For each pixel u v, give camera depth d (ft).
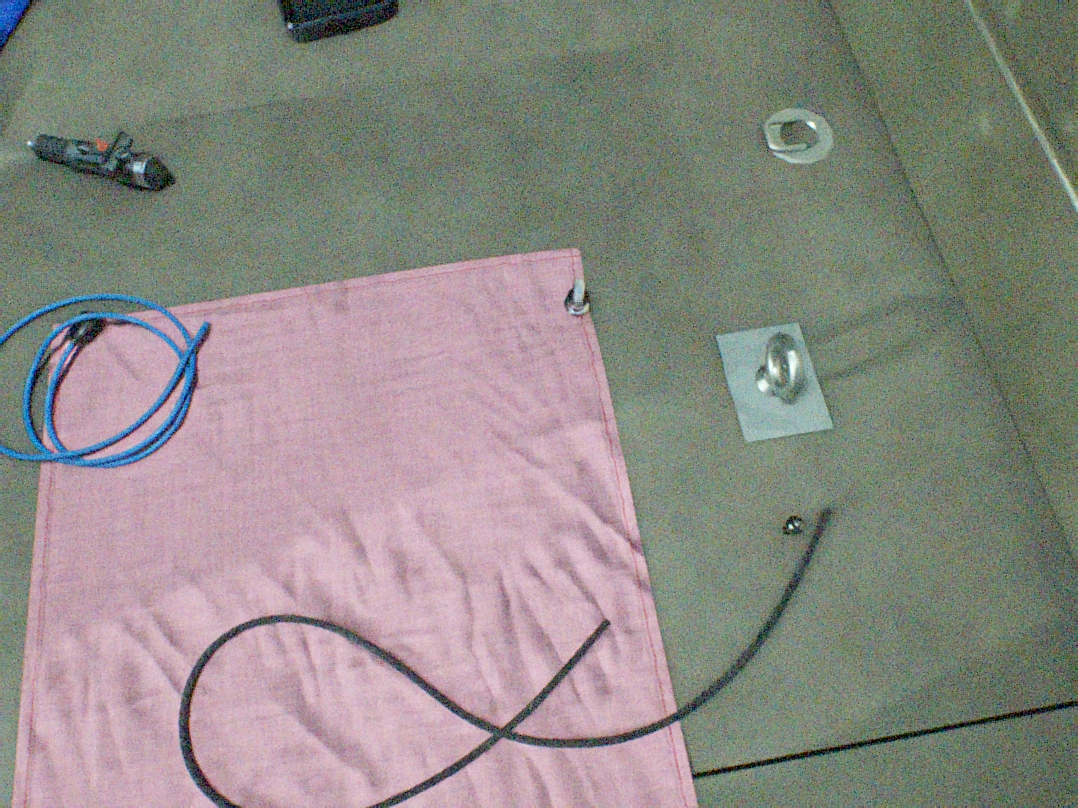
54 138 1.792
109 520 1.499
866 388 1.597
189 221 1.774
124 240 1.755
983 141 1.525
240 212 1.783
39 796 1.313
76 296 1.699
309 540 1.480
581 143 1.853
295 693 1.373
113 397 1.600
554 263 1.718
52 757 1.336
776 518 1.492
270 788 1.315
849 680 1.377
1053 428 1.458
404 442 1.556
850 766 1.323
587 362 1.622
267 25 2.013
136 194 1.805
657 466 1.535
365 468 1.536
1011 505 1.498
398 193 1.800
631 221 1.764
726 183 1.803
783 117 1.855
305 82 1.935
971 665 1.385
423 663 1.391
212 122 1.888
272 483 1.525
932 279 1.698
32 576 1.458
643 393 1.597
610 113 1.888
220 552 1.473
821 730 1.345
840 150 1.838
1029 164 1.411
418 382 1.608
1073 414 1.401
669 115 1.884
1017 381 1.537
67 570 1.462
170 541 1.482
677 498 1.510
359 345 1.643
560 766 1.324
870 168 1.817
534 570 1.454
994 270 1.553
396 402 1.591
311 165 1.834
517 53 1.967
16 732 1.355
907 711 1.356
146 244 1.751
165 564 1.465
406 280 1.704
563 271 1.710
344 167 1.831
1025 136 1.410
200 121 1.889
